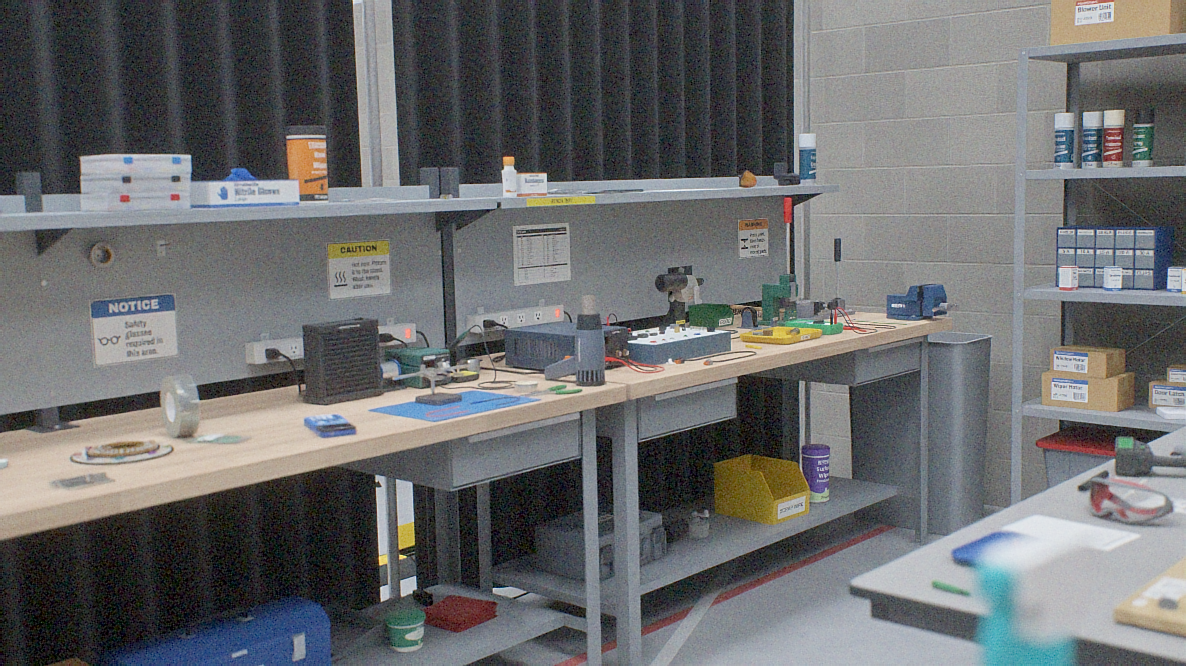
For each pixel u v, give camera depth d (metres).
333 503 3.826
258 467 2.602
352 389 3.294
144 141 3.346
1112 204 4.952
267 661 3.046
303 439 2.804
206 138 3.464
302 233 3.491
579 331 3.402
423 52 4.024
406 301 3.773
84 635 3.282
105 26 3.217
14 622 3.166
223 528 3.593
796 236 5.923
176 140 3.386
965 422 4.911
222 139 3.470
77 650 3.259
